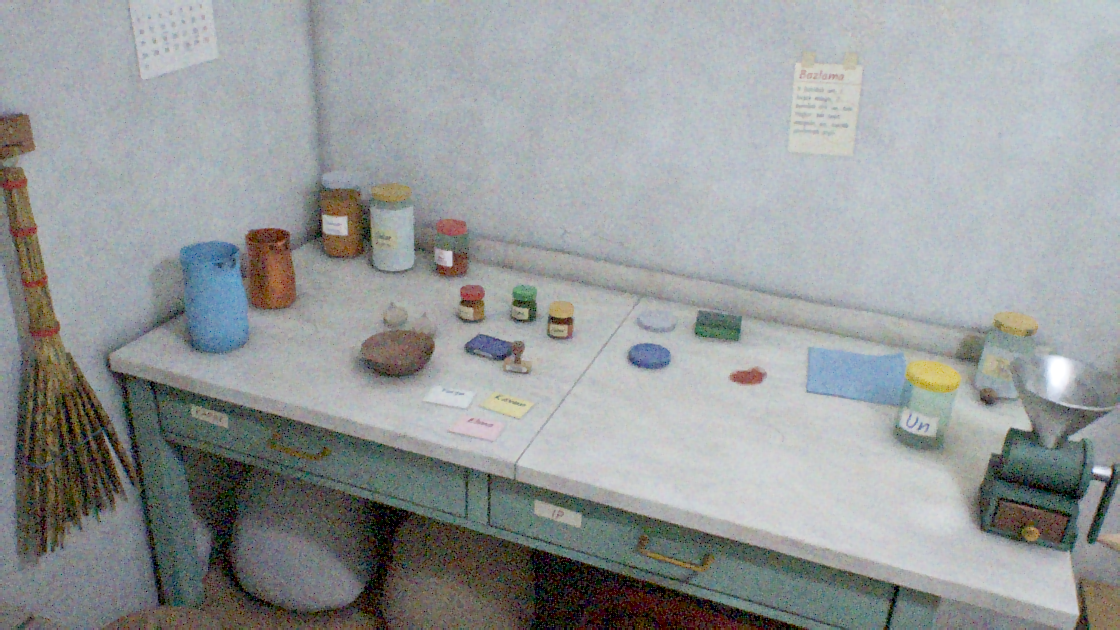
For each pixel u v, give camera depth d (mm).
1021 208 1841
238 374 1778
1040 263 1869
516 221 2256
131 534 2016
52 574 1829
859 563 1404
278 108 2192
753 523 1454
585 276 2223
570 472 1550
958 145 1836
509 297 2142
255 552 2096
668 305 2146
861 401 1803
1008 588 1350
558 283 2225
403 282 2187
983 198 1859
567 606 2195
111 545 1966
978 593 1353
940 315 1981
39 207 1632
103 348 1835
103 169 1747
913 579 1382
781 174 1983
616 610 2103
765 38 1886
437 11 2115
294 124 2261
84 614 1933
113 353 1826
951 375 1635
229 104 2032
